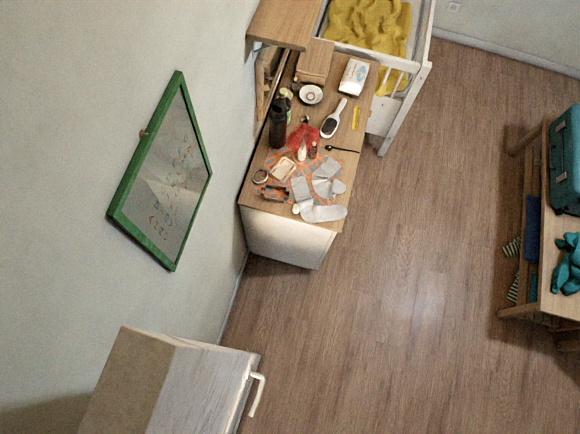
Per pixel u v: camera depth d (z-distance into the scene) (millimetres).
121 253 685
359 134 1674
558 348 2169
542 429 2027
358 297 2272
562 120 2063
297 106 1716
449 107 2778
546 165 2116
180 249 991
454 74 2892
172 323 1134
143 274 814
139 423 214
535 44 2805
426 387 2102
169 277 995
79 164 493
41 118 401
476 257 2379
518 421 2042
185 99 750
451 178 2570
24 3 332
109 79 505
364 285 2298
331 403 2062
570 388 2107
